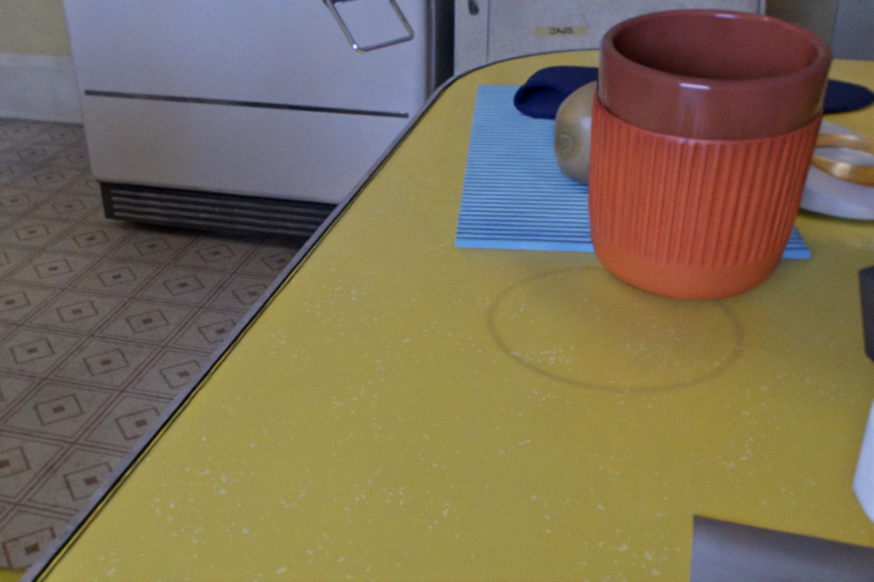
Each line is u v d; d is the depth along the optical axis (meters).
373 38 1.889
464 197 0.469
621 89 0.348
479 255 0.423
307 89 1.976
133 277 2.109
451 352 0.356
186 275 2.110
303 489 0.292
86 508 0.287
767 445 0.304
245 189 2.123
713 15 0.384
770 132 0.335
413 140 0.549
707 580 0.256
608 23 1.851
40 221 2.378
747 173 0.342
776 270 0.404
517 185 0.480
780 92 0.327
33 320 1.959
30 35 2.948
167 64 2.043
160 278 2.102
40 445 1.602
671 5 1.805
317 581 0.260
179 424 0.322
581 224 0.440
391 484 0.293
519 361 0.350
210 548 0.272
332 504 0.286
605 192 0.374
